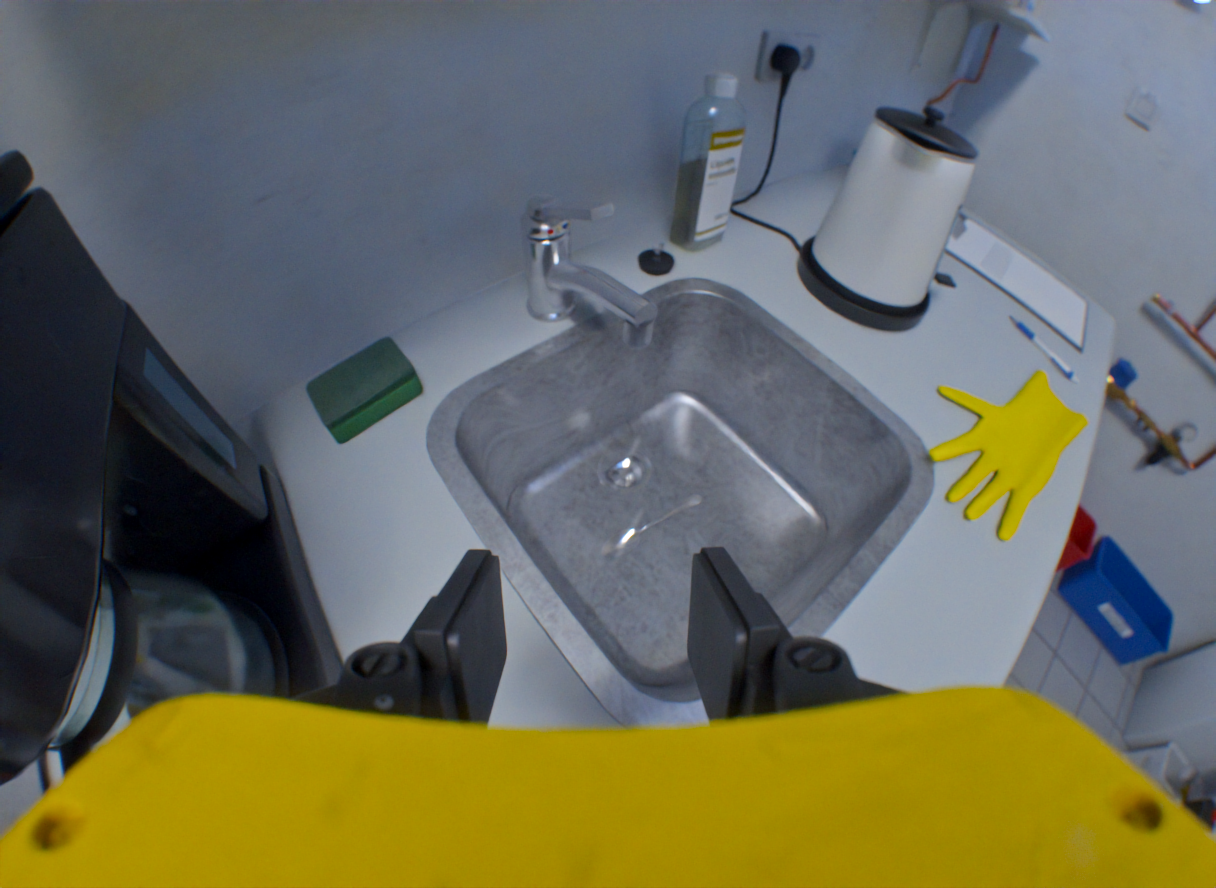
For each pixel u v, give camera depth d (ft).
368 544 1.072
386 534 1.091
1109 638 3.217
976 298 1.797
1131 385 2.790
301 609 0.855
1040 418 1.360
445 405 1.322
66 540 0.293
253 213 0.937
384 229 1.236
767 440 1.804
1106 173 2.231
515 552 1.074
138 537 0.692
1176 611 2.777
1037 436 1.307
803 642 0.229
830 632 0.972
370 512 1.123
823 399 1.489
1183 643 2.709
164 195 0.741
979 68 2.637
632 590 1.544
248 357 1.185
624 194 1.747
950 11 2.021
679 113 1.595
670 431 1.933
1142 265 2.305
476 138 1.213
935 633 0.954
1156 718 2.367
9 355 0.263
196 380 1.096
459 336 1.501
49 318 0.347
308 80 0.805
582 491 1.763
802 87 1.866
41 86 0.375
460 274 1.537
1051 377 1.518
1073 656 3.302
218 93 0.683
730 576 0.297
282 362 1.283
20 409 0.269
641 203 1.840
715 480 1.802
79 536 0.315
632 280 1.692
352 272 1.260
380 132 1.022
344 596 0.990
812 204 2.173
